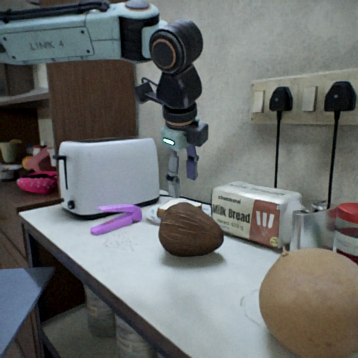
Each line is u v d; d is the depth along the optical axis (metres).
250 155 0.758
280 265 0.328
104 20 0.323
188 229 0.504
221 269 0.502
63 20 0.328
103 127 1.010
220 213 0.640
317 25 0.593
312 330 0.279
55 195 0.977
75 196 0.744
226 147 0.811
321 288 0.285
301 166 0.662
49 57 0.354
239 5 0.716
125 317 0.449
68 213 0.808
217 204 0.643
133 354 0.694
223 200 0.629
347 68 0.565
